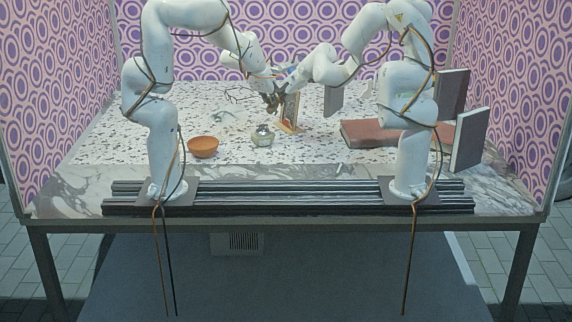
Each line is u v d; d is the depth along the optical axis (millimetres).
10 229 3004
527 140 1827
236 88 2535
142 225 1696
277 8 2563
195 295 2222
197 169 1937
